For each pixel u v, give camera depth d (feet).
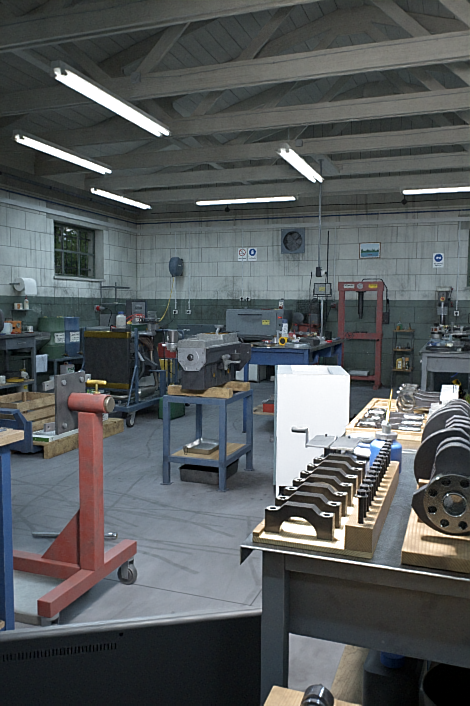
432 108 18.013
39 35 13.381
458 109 17.986
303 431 5.177
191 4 12.139
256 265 33.816
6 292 26.027
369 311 31.921
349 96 30.214
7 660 3.919
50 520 11.641
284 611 3.428
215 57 23.603
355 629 3.417
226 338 14.504
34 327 27.829
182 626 4.090
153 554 10.097
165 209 35.404
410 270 31.053
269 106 23.722
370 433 6.165
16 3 17.562
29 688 3.907
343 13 22.468
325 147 23.014
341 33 22.549
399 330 29.437
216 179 28.705
